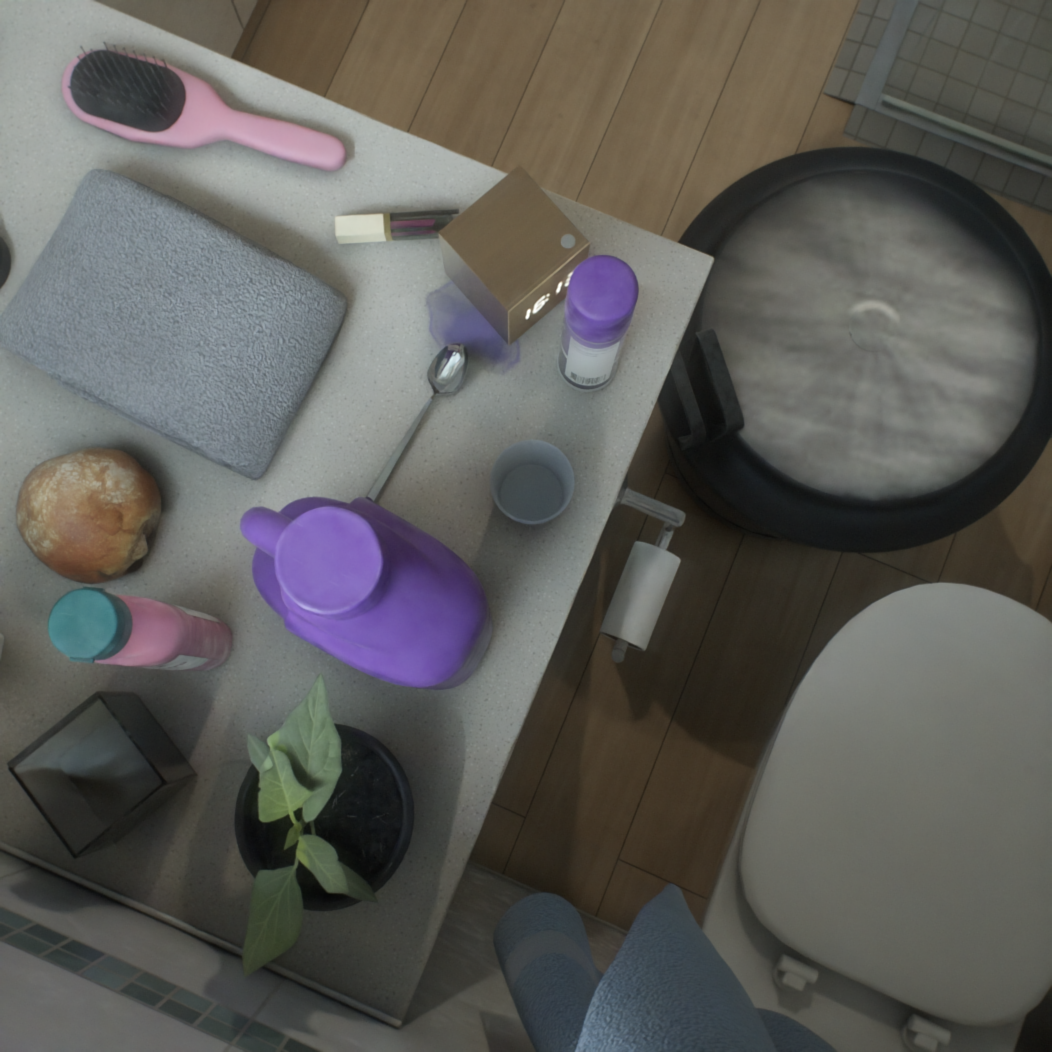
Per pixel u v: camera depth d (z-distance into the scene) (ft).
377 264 2.988
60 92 3.056
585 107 6.182
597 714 5.694
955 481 4.345
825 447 4.321
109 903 2.706
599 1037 1.714
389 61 6.219
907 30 6.234
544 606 2.853
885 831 4.142
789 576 5.801
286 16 6.256
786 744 4.210
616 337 2.532
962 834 4.142
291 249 2.993
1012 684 4.225
